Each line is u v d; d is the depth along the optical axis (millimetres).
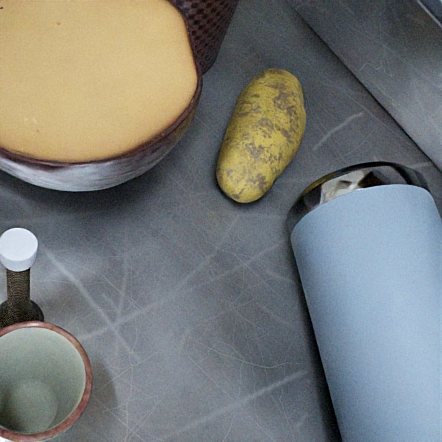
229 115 426
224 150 382
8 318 312
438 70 418
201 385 341
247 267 380
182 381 339
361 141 448
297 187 415
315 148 434
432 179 451
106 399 324
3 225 349
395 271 310
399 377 291
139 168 320
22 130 302
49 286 341
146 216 376
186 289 363
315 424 349
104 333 339
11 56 322
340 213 329
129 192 380
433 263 315
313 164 427
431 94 430
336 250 325
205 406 337
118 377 331
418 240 319
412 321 299
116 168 306
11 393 308
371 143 450
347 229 325
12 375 300
